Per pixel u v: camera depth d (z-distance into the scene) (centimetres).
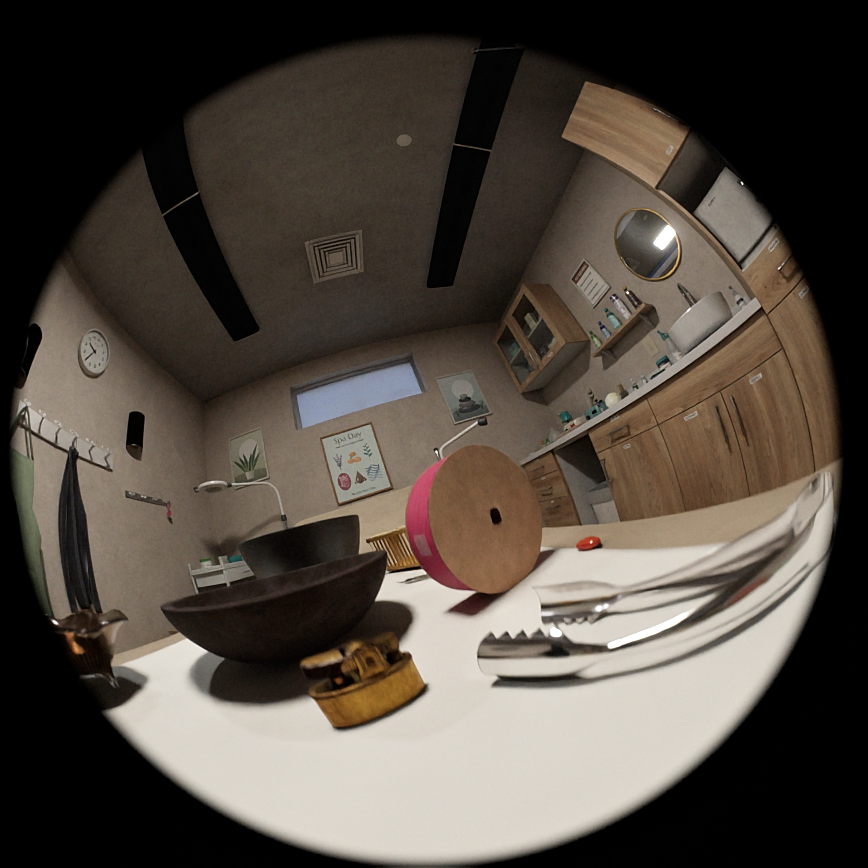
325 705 7.1
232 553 166.9
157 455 116.5
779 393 21.8
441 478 21.0
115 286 45.9
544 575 19.7
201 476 171.6
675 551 10.5
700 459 66.1
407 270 166.0
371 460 204.7
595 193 86.5
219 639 9.8
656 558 11.5
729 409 47.7
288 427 203.9
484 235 148.1
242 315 134.9
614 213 85.7
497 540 21.4
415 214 119.5
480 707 7.1
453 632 15.8
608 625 8.8
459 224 129.9
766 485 31.8
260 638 11.1
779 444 24.8
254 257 104.3
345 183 84.1
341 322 194.7
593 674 6.1
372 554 27.4
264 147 41.1
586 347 169.1
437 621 18.7
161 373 128.2
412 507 22.0
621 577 12.3
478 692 8.2
